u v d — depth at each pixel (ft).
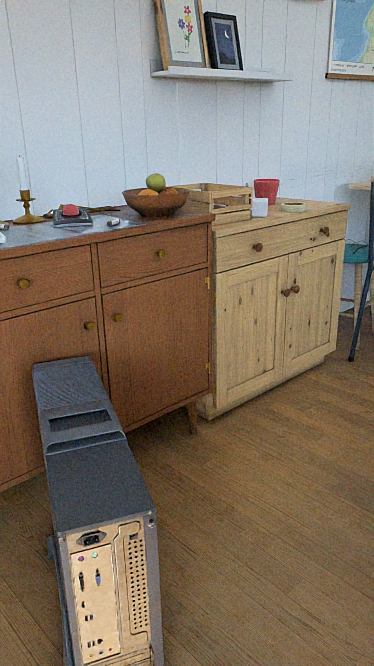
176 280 5.269
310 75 7.799
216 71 6.144
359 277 8.163
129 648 3.006
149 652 3.081
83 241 4.389
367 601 4.043
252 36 6.843
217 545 4.596
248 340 6.411
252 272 6.101
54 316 4.429
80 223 4.773
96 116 5.638
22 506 5.133
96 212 5.593
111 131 5.804
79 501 2.800
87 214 4.942
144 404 5.409
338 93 8.359
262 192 7.104
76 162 5.614
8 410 4.364
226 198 6.360
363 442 6.015
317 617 3.920
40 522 4.918
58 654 3.699
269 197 7.129
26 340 4.310
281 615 3.941
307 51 7.622
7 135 5.063
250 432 6.256
